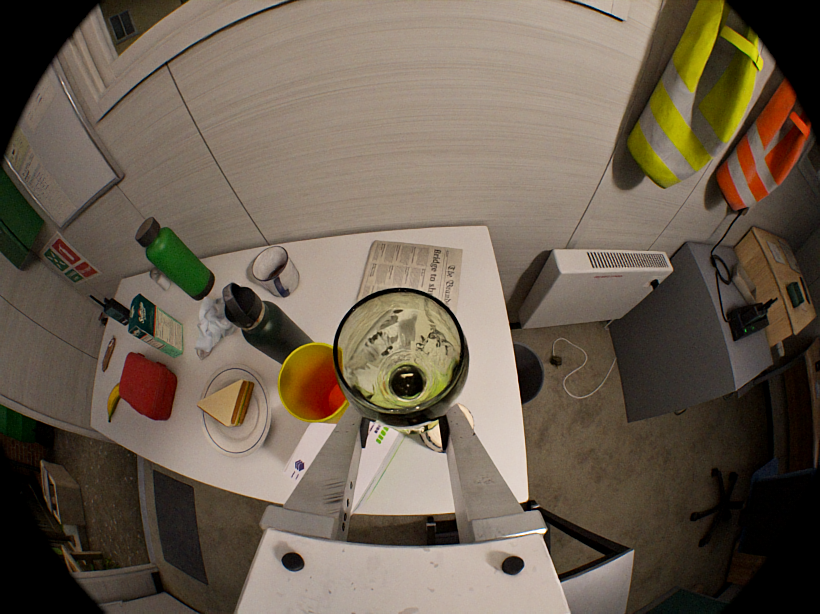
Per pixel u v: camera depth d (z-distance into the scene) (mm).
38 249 366
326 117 400
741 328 454
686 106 222
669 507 768
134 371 451
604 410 1093
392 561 52
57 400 466
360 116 407
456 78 347
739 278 544
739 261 630
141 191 424
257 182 504
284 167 484
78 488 702
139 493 889
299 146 446
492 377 501
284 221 622
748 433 777
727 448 801
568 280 722
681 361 723
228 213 567
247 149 426
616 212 608
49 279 489
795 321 298
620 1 143
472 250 628
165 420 470
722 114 171
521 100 375
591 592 265
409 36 279
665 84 223
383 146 469
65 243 432
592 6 174
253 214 585
